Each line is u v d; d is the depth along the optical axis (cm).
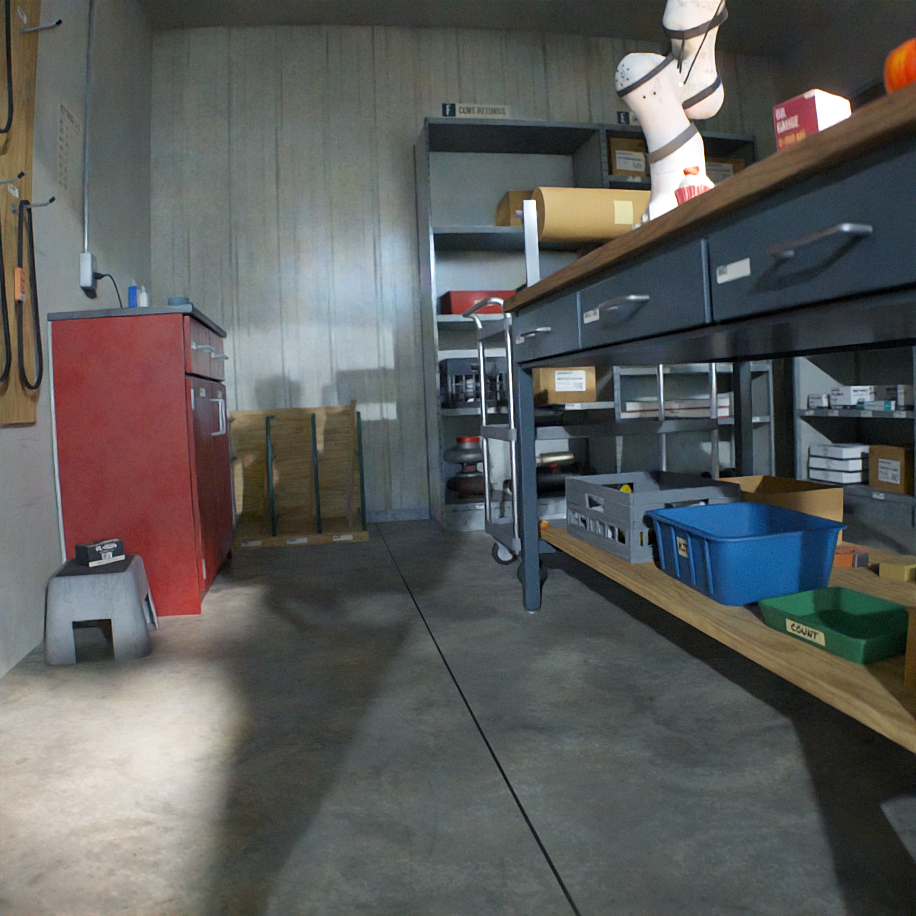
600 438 396.6
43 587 205.3
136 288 278.9
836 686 90.1
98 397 220.6
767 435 393.7
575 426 244.5
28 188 197.2
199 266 382.6
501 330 243.6
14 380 187.6
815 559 130.3
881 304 71.8
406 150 398.2
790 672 99.2
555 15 386.4
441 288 400.4
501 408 363.4
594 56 414.3
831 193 75.9
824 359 384.2
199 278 383.0
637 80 135.6
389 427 403.3
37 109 206.7
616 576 164.1
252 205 386.1
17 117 186.2
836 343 137.4
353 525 365.7
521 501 217.7
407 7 372.8
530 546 217.1
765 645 108.6
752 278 93.3
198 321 248.8
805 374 382.4
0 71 172.1
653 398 423.4
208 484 250.8
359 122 393.2
